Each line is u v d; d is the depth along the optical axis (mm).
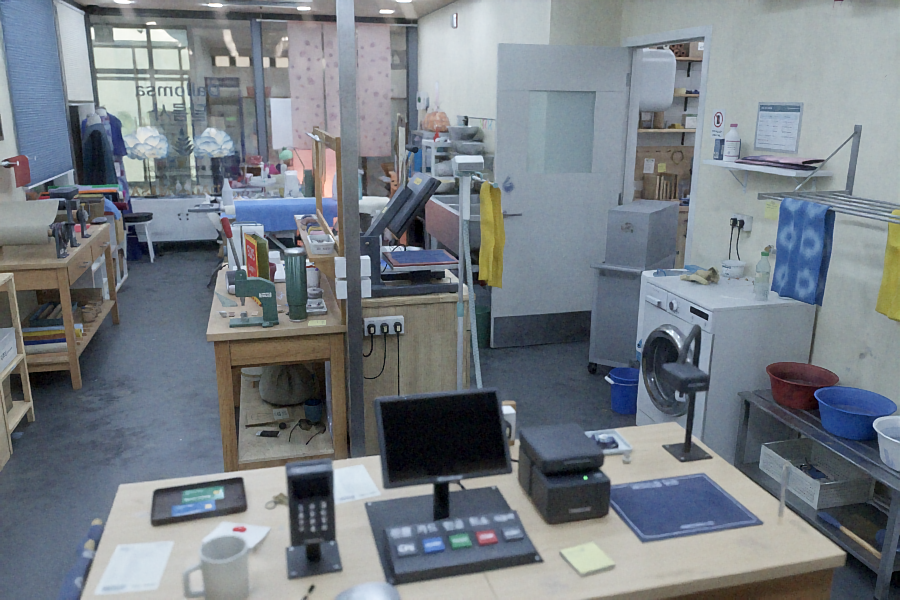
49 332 4792
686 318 3505
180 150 8581
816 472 3328
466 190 3015
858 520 2960
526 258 5206
